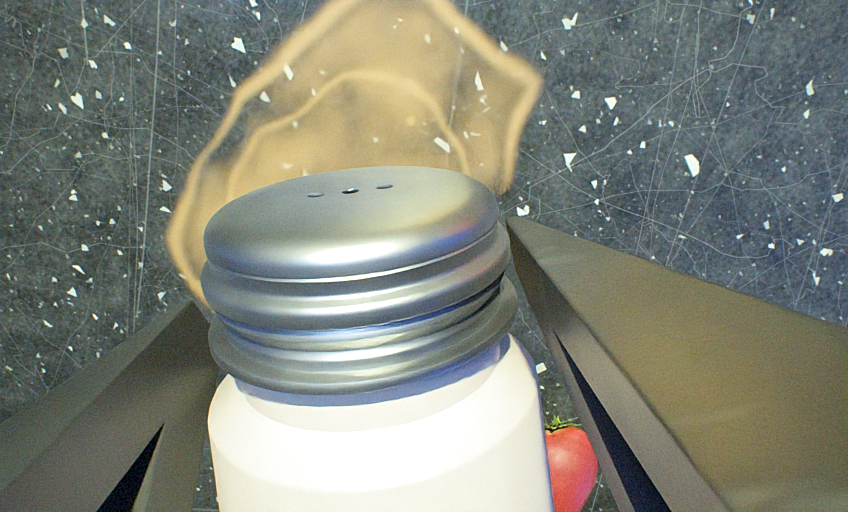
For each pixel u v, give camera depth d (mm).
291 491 69
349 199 75
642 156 181
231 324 71
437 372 68
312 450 71
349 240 64
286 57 175
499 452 73
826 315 193
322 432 71
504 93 177
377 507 68
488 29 172
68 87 180
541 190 185
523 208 186
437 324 68
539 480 82
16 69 180
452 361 69
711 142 179
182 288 198
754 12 169
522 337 199
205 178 187
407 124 180
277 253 65
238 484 74
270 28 174
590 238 189
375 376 66
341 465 69
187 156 185
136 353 77
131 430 73
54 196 190
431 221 67
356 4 171
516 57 174
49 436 63
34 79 180
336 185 83
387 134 181
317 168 185
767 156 180
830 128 177
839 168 180
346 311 64
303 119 181
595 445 72
